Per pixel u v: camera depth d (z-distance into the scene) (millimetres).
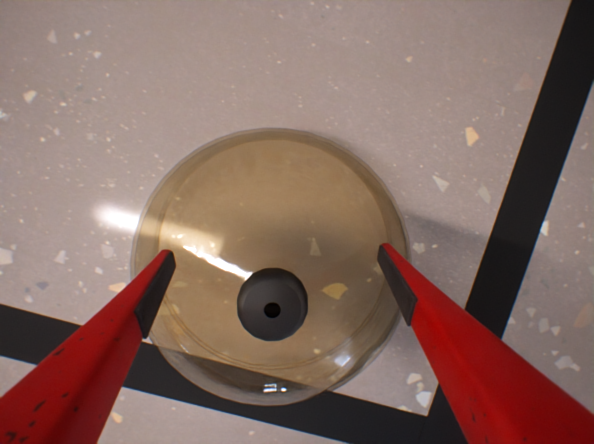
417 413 228
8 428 60
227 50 198
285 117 204
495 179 217
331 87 204
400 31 204
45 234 201
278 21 199
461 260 220
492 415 65
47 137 196
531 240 222
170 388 215
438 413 229
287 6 198
